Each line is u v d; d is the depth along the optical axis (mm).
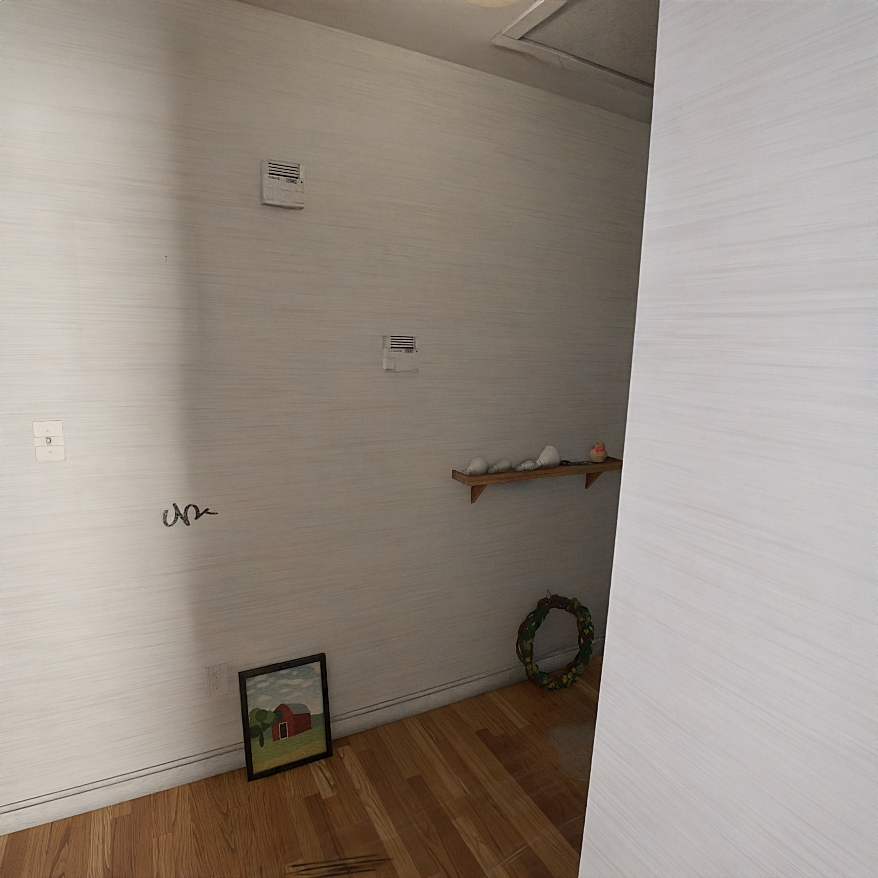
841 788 598
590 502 2494
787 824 655
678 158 743
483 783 1877
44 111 1347
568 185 2138
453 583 2213
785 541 646
